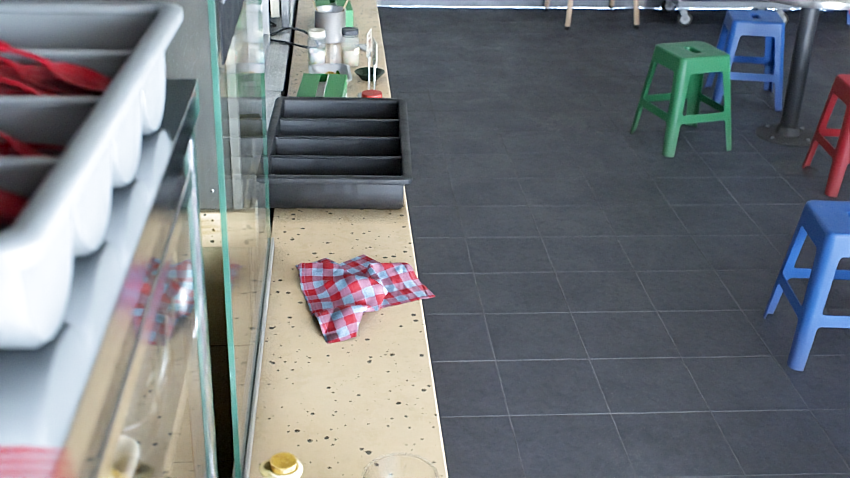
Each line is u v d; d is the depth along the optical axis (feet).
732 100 19.163
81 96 2.652
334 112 8.938
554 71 20.447
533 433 10.103
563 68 20.637
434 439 5.316
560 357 11.314
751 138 17.438
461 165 16.058
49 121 2.653
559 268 13.142
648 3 25.044
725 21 18.952
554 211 14.654
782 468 9.736
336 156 7.831
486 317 12.023
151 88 3.195
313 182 7.410
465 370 11.039
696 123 17.799
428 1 24.638
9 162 2.269
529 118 18.019
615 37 22.743
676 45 16.804
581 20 23.946
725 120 16.720
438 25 23.231
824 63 21.404
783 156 16.750
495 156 16.423
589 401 10.600
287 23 11.815
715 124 17.997
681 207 14.890
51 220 1.974
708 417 10.414
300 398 5.601
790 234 14.199
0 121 2.647
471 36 22.510
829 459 9.876
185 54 6.706
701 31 23.365
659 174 15.952
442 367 11.078
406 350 6.051
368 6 13.087
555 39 22.477
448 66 20.552
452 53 21.346
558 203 14.900
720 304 12.440
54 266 2.198
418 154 16.411
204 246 7.203
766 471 9.690
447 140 16.983
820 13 25.087
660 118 18.196
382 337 6.169
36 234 1.907
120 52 2.996
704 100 17.410
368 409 5.529
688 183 15.671
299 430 5.353
